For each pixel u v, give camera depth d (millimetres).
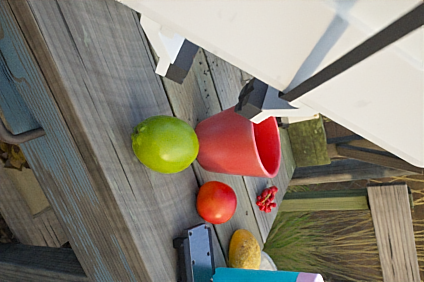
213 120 359
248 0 70
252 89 137
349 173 848
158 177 305
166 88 343
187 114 372
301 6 67
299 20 70
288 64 86
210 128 354
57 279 486
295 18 70
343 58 66
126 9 300
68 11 238
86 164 253
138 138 248
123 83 281
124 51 288
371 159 649
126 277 328
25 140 274
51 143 294
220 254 392
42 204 723
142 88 304
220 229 402
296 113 124
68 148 283
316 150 785
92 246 337
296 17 70
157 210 296
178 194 331
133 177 274
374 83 82
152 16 87
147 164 258
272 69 90
